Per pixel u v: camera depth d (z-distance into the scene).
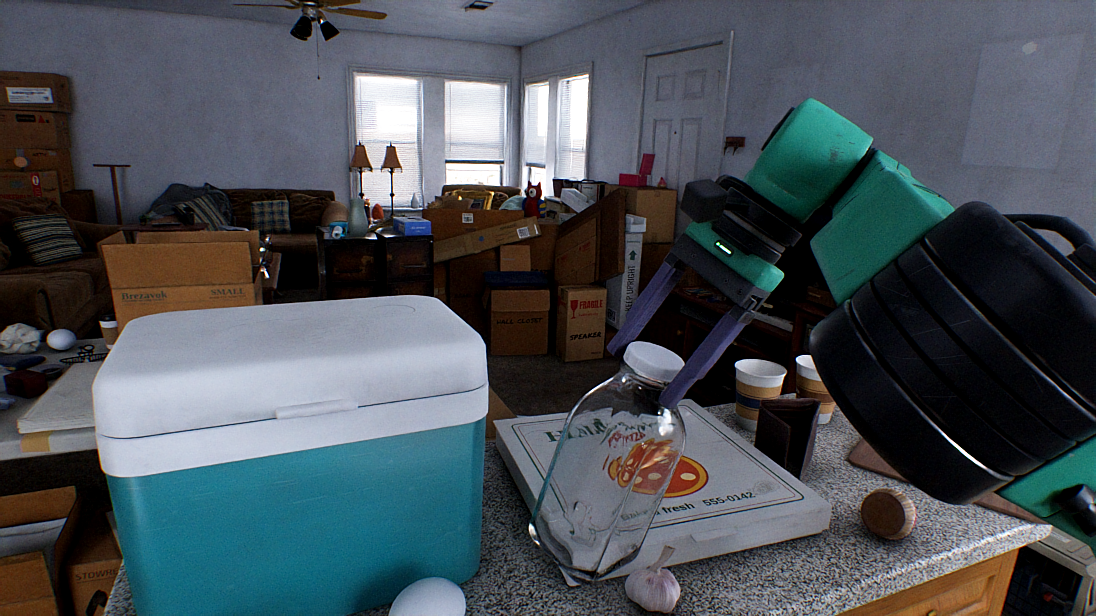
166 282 1.748
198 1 5.102
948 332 0.204
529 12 5.112
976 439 0.203
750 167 3.674
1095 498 0.240
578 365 4.059
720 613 0.673
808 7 3.181
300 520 0.595
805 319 2.737
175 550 0.550
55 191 5.113
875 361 0.219
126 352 0.563
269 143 6.228
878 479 0.966
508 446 0.935
